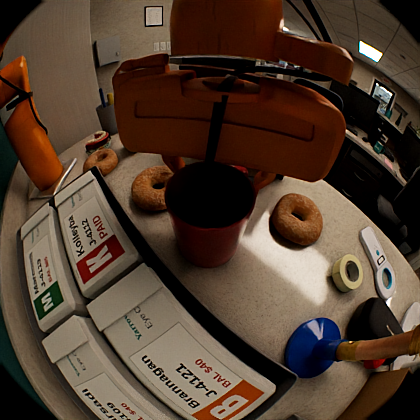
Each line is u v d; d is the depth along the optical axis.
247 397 0.070
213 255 0.160
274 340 0.140
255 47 0.056
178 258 0.203
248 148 0.122
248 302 0.171
